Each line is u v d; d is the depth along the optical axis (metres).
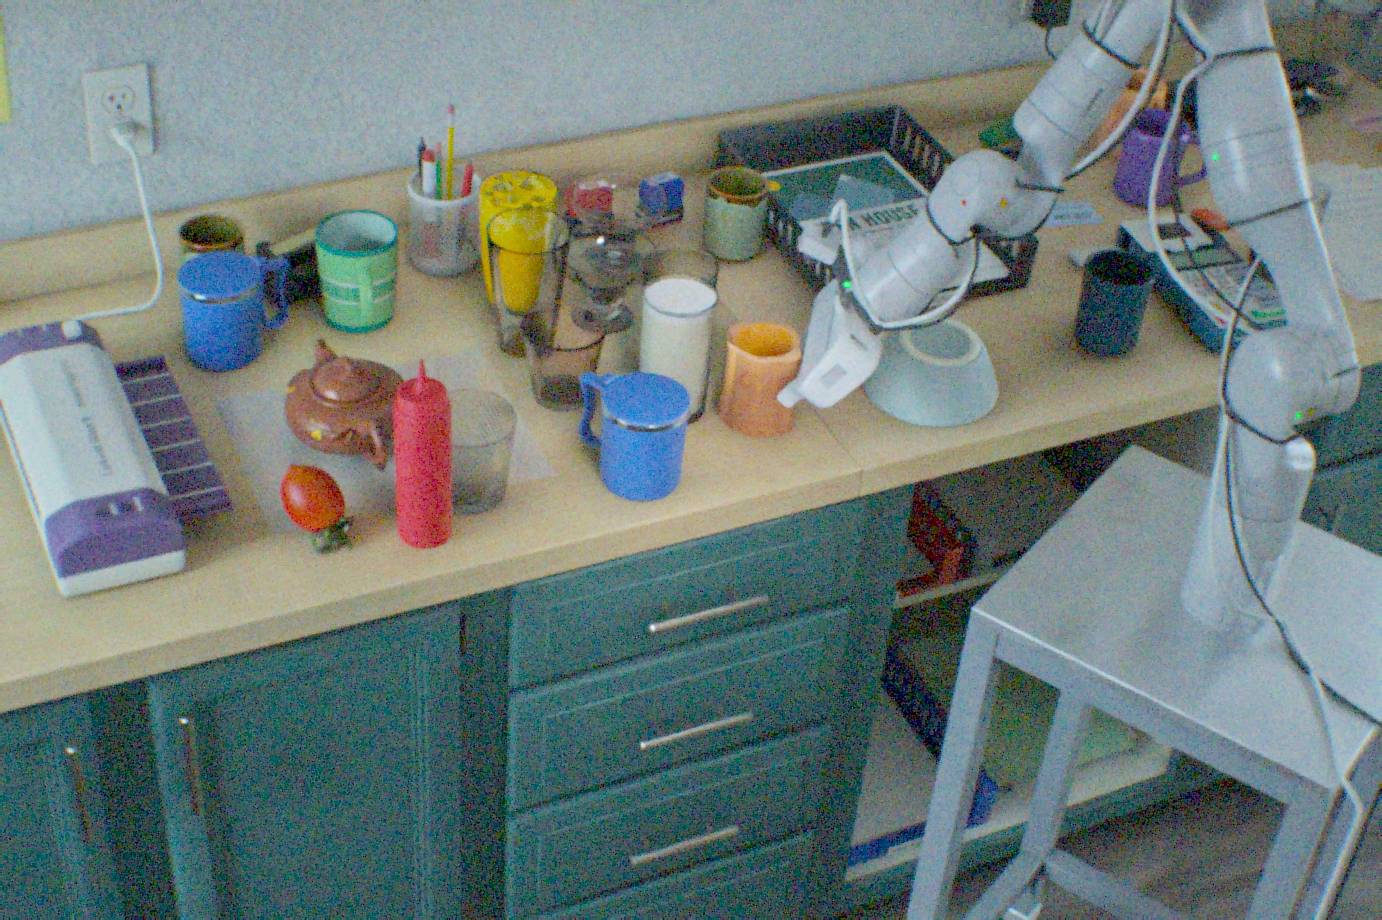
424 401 1.937
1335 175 2.754
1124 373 2.357
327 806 2.178
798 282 2.455
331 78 2.356
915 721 2.969
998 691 3.009
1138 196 2.642
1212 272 2.464
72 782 1.989
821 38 2.626
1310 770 1.954
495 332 2.332
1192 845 3.013
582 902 2.468
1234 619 2.094
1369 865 3.000
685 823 2.445
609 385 2.096
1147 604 2.127
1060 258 2.540
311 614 1.968
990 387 2.271
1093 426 2.310
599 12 2.461
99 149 2.273
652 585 2.182
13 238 2.294
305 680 2.059
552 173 2.544
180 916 2.176
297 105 2.357
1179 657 2.067
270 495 2.083
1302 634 2.107
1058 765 2.601
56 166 2.266
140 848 2.111
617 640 2.208
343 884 2.262
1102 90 1.985
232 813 2.123
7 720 1.911
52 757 1.964
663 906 2.524
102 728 1.994
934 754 2.924
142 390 2.147
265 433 2.160
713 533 2.191
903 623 3.142
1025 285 2.476
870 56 2.677
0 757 1.943
